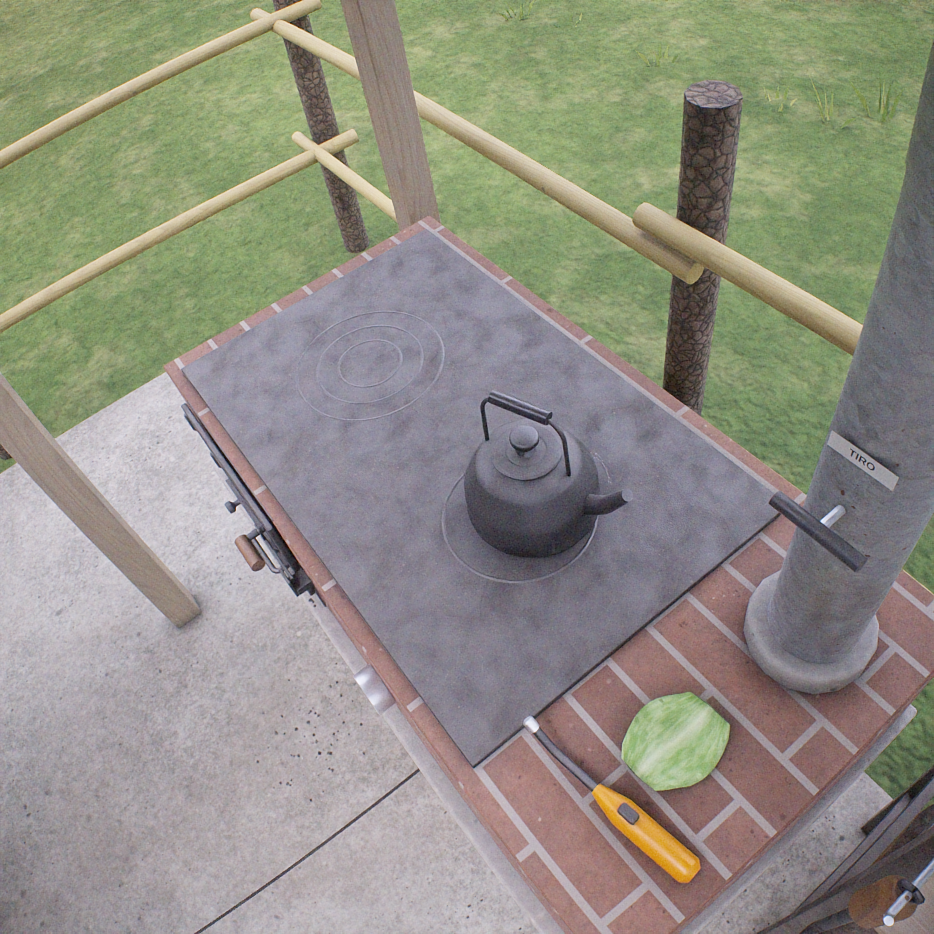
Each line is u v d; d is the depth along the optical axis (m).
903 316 0.548
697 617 1.075
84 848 1.840
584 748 0.990
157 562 2.017
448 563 1.168
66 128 2.121
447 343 1.457
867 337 0.605
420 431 1.335
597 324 2.751
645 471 1.221
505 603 1.115
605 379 1.349
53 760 1.996
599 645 1.058
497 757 0.998
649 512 1.175
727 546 1.122
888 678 0.985
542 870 0.909
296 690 2.038
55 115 4.462
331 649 2.096
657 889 0.877
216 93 4.288
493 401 1.044
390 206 2.411
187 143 3.910
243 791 1.893
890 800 1.668
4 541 2.482
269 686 2.055
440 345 1.457
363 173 3.546
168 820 1.868
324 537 1.228
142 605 2.262
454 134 1.792
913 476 0.649
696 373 1.704
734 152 1.300
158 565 2.006
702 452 1.228
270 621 2.174
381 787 1.858
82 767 1.976
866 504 0.700
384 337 1.491
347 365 1.458
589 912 0.873
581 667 1.043
